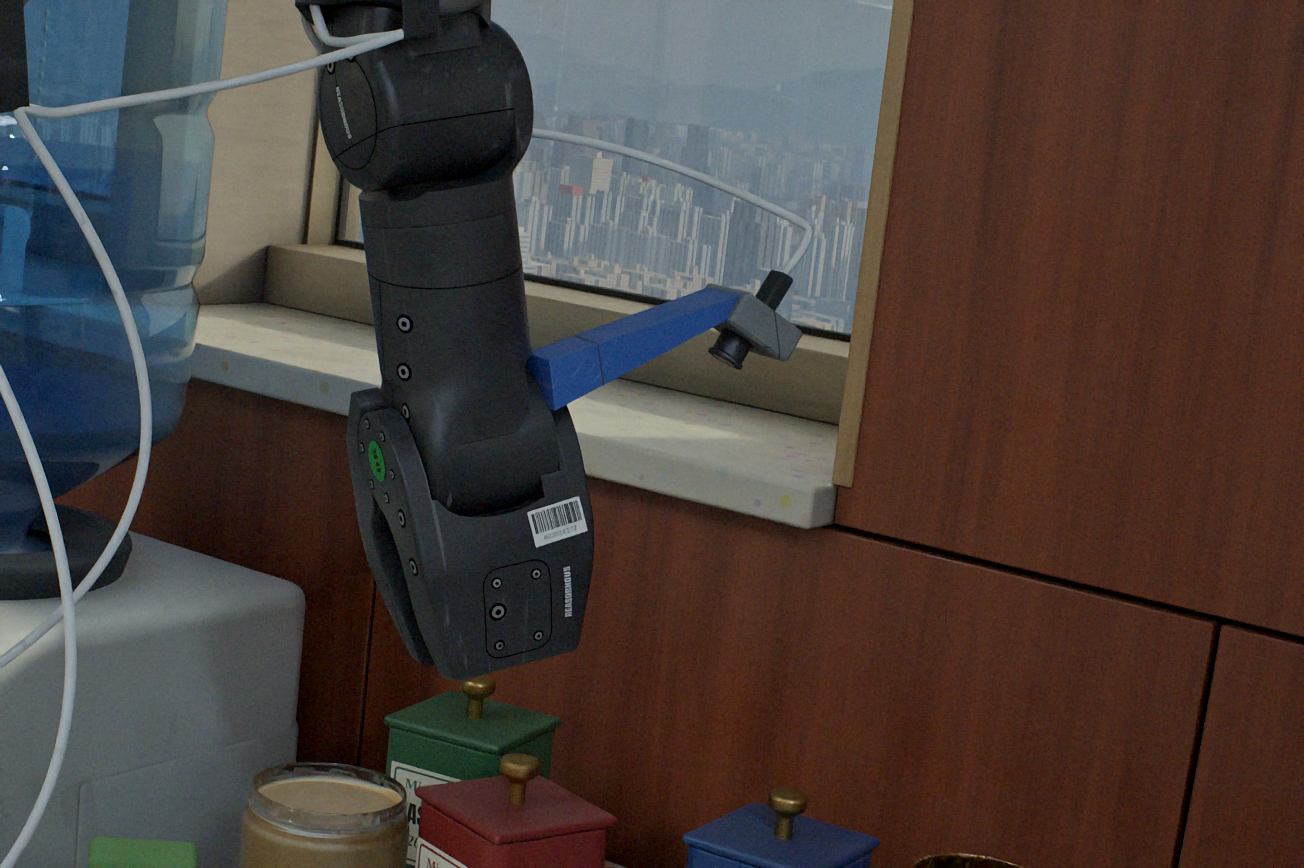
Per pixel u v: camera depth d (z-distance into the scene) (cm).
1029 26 124.1
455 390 91.5
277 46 181.3
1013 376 126.4
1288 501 117.7
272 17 180.1
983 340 127.3
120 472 169.1
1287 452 117.6
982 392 127.6
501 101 90.1
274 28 180.6
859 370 131.7
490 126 90.2
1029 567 126.8
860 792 134.2
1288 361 117.1
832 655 134.6
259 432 160.3
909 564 131.1
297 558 159.1
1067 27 122.7
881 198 130.0
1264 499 118.5
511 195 92.0
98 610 134.7
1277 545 118.3
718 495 135.7
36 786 130.0
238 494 162.0
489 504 94.1
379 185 89.6
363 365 158.4
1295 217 116.2
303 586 159.0
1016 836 128.4
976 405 127.9
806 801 118.9
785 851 117.3
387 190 91.8
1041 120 124.1
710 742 140.1
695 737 140.7
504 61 90.3
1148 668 123.0
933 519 130.1
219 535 163.5
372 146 88.6
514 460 93.2
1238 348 118.7
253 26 178.5
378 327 92.7
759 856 116.2
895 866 133.2
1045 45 123.6
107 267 80.0
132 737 136.0
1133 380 122.3
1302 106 115.5
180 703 139.0
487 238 90.7
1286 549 118.0
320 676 158.8
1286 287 116.9
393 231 90.3
